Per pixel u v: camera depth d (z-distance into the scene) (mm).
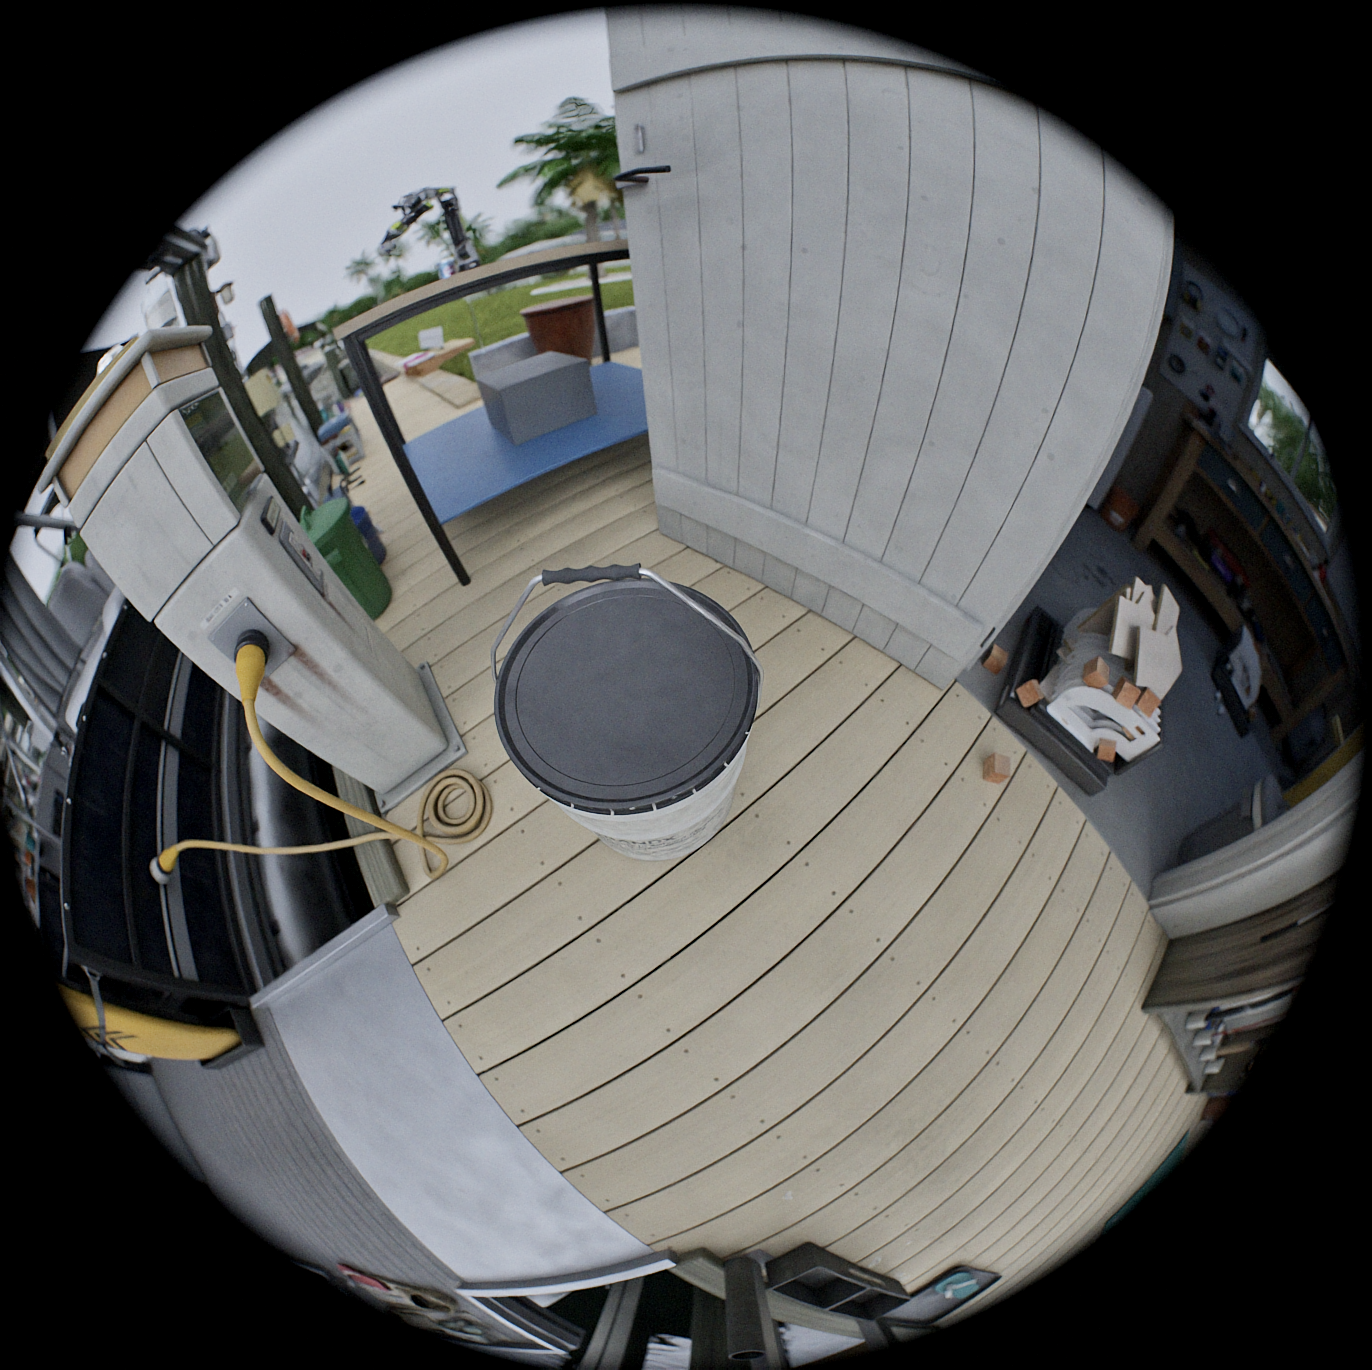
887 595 815
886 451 605
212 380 216
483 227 12658
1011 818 736
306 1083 417
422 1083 497
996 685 913
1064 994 494
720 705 479
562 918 709
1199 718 762
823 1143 435
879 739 864
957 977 583
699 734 462
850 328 467
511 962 661
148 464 138
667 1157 443
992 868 687
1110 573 1156
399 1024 567
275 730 1404
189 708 815
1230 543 772
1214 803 587
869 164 196
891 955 631
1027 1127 324
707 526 1078
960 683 925
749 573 1104
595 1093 523
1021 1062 437
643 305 638
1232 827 351
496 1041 572
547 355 1234
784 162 252
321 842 1345
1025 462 436
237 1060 367
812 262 402
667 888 736
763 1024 589
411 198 440
